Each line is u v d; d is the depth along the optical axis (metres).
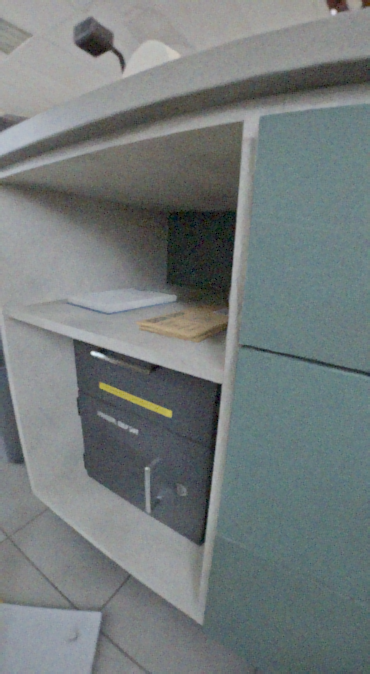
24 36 2.342
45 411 0.698
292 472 0.273
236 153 0.328
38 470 0.708
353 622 0.273
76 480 0.762
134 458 0.637
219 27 2.260
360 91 0.187
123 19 2.184
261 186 0.227
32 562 0.630
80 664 0.438
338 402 0.235
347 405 0.231
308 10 1.954
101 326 0.465
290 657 0.338
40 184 0.527
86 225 0.693
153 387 0.549
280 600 0.322
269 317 0.250
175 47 2.575
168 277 1.020
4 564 0.615
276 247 0.233
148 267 0.930
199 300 0.740
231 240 0.864
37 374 0.660
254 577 0.336
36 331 0.637
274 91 0.214
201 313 0.538
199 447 0.523
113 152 0.341
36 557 0.644
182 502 0.587
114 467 0.691
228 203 0.701
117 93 0.263
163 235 0.961
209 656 0.477
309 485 0.266
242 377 0.279
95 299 0.594
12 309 0.555
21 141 0.361
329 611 0.287
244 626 0.372
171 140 0.296
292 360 0.249
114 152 0.341
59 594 0.568
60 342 0.700
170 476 0.586
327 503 0.260
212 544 0.388
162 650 0.484
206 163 0.376
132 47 2.581
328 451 0.249
